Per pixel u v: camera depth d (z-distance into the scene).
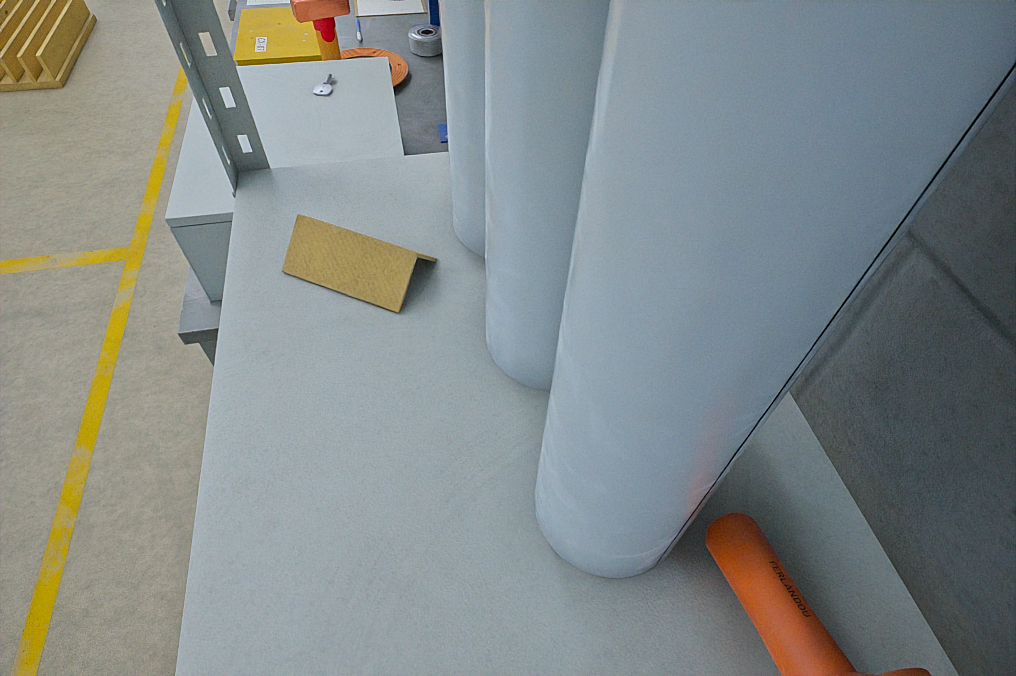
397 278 0.495
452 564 0.371
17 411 1.842
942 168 0.138
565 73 0.259
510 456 0.419
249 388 0.447
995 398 0.335
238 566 0.365
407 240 0.557
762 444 0.433
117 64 3.192
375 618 0.349
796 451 0.430
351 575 0.364
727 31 0.118
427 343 0.480
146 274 2.227
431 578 0.365
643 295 0.180
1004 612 0.349
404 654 0.338
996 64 0.115
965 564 0.371
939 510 0.384
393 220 0.574
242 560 0.368
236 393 0.444
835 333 0.457
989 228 0.325
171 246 2.327
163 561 1.574
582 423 0.255
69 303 2.125
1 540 1.594
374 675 0.331
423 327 0.491
